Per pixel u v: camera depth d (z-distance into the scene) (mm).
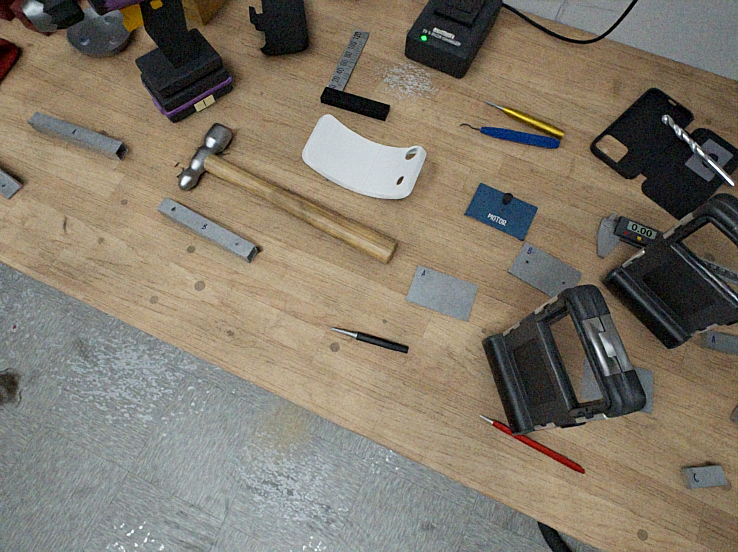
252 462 1387
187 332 600
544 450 547
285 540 1319
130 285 621
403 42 761
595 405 401
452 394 575
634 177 671
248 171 680
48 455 1392
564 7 756
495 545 1316
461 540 1320
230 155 689
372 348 594
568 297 416
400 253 637
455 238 645
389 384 579
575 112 716
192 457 1391
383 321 606
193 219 632
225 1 790
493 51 755
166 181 674
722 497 537
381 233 647
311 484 1368
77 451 1396
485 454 552
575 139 700
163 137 699
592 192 670
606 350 392
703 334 597
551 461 550
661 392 576
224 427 1420
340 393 575
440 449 554
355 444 1405
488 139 699
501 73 741
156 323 604
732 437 559
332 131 664
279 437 1411
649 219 655
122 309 610
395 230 649
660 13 704
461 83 734
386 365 587
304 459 1390
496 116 713
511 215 652
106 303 613
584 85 733
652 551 519
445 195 667
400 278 625
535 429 521
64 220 653
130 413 1433
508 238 645
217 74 686
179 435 1412
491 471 546
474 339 598
